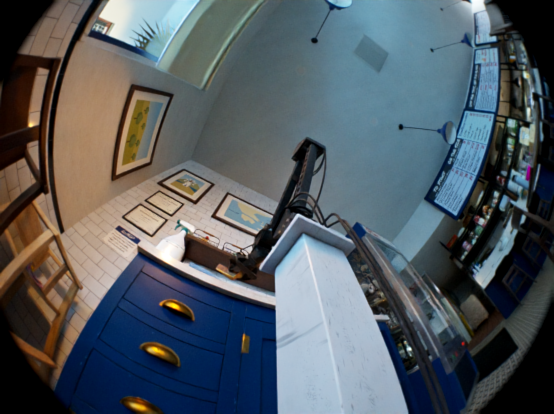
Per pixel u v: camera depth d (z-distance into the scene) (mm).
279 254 310
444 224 2232
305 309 173
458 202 1830
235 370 266
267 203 2540
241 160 2512
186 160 2316
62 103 237
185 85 1235
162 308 318
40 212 181
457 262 2544
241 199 2153
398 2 1078
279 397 100
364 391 65
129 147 945
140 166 1197
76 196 550
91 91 380
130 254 757
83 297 354
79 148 474
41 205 265
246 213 1938
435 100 1954
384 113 2184
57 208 395
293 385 103
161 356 197
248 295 486
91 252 560
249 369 282
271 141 2407
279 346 168
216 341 320
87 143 524
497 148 1269
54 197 361
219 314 399
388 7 1221
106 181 828
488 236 2177
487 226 1413
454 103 1887
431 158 2444
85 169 578
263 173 2598
